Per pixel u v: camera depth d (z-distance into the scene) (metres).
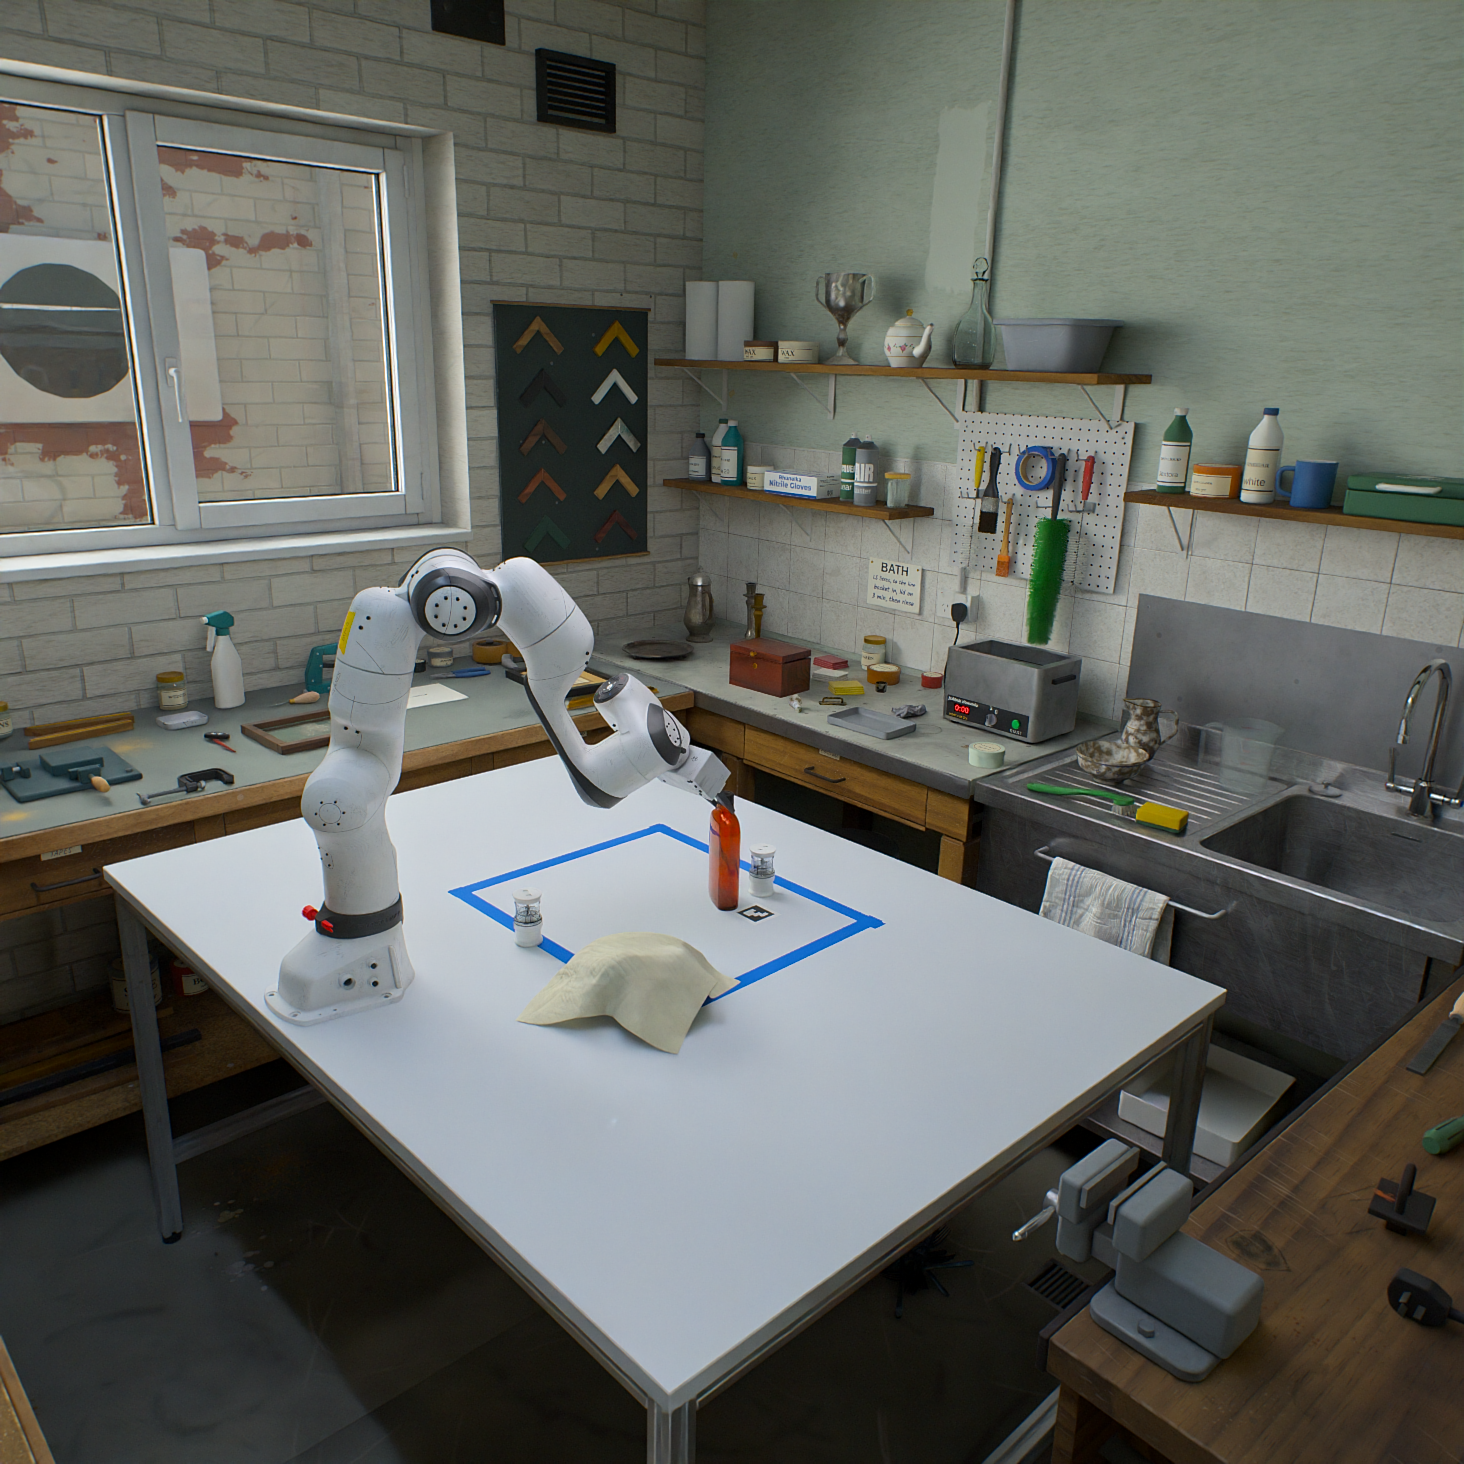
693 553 4.249
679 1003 1.817
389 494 3.590
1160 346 2.887
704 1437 2.139
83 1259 2.517
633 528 4.023
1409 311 2.491
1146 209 2.852
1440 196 2.417
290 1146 2.872
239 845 2.433
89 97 2.880
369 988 1.867
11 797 2.507
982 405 3.281
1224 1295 1.159
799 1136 1.579
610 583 4.036
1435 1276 1.299
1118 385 2.974
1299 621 2.760
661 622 4.226
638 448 3.958
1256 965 2.336
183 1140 2.547
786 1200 1.460
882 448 3.563
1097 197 2.935
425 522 3.711
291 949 2.027
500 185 3.440
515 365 3.585
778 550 3.957
